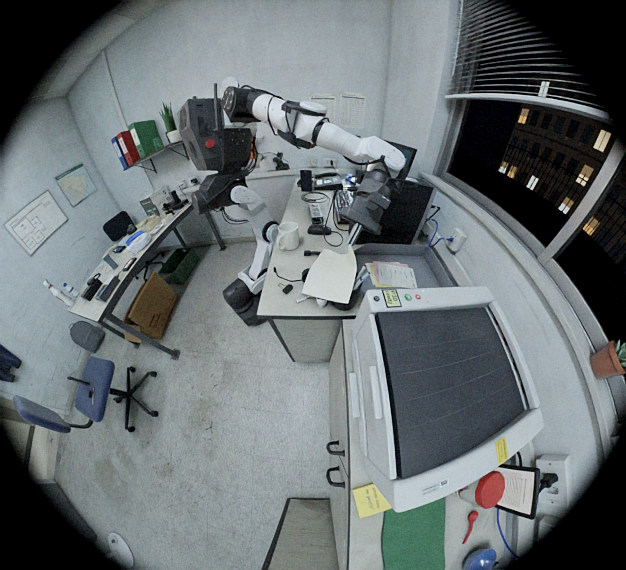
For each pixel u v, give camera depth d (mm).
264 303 503
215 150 468
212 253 1850
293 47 492
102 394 414
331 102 840
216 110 347
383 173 346
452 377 195
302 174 997
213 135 425
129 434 561
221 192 615
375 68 588
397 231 606
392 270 572
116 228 1229
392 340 240
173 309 1333
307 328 568
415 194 474
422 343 236
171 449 594
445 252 550
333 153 1180
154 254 1969
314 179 1214
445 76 267
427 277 550
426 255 601
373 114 886
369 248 605
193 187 1323
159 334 1114
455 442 130
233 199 675
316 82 717
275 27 352
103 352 941
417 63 336
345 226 771
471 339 236
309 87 749
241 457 651
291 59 568
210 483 504
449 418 155
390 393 197
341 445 355
